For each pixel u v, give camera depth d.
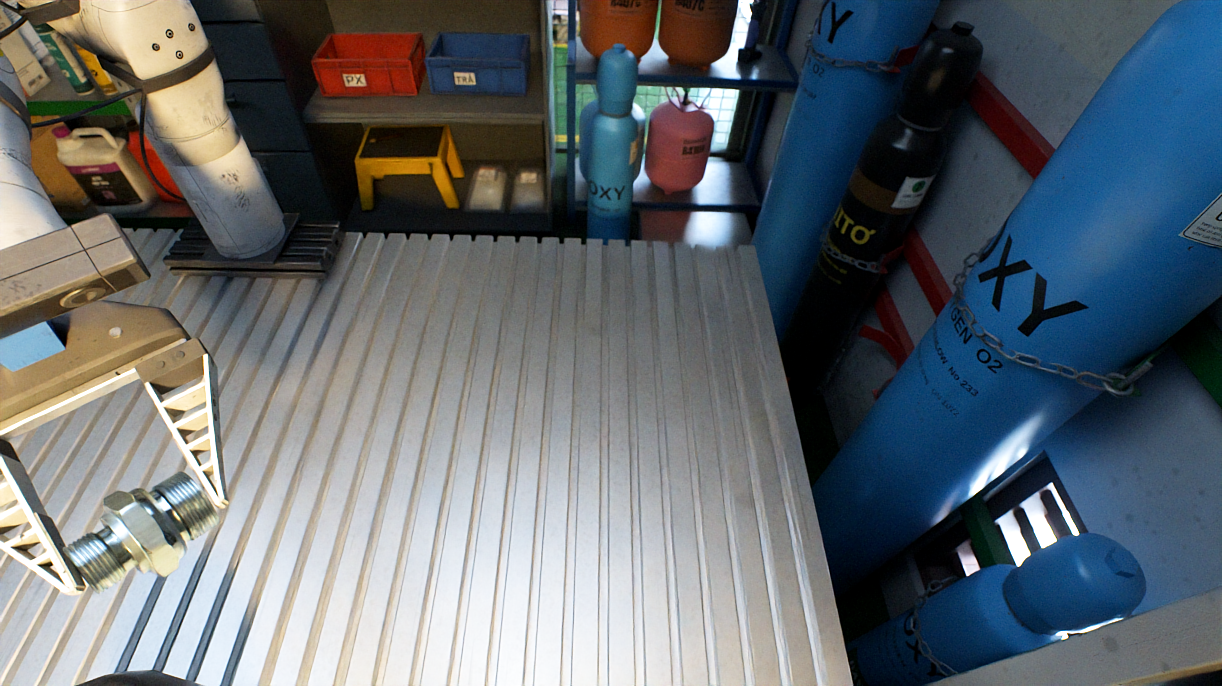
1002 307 0.649
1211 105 0.426
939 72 0.917
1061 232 0.562
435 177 1.975
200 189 0.641
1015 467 0.945
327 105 1.694
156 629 0.483
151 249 0.784
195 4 1.381
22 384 0.253
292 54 1.593
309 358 0.678
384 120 1.688
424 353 0.690
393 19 1.859
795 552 0.569
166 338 0.287
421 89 1.772
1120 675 0.294
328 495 0.571
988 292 0.668
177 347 0.288
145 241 0.799
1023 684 0.362
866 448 0.965
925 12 1.023
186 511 0.260
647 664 0.489
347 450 0.604
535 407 0.650
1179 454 0.669
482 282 0.769
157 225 1.967
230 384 0.648
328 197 1.873
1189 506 0.656
